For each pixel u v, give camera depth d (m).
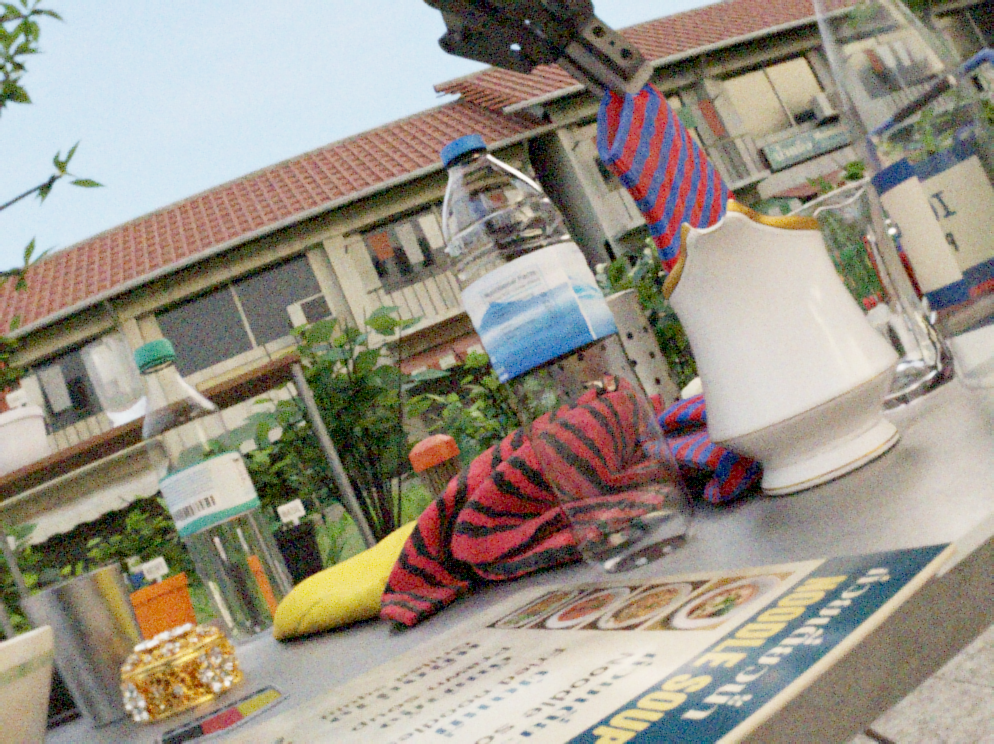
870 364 0.298
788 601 0.191
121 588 0.481
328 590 0.488
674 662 0.187
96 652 0.452
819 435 0.304
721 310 0.313
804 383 0.297
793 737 0.159
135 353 0.624
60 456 1.667
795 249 0.306
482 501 0.421
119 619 0.468
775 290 0.303
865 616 0.159
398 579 0.420
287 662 0.438
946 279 0.318
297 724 0.276
